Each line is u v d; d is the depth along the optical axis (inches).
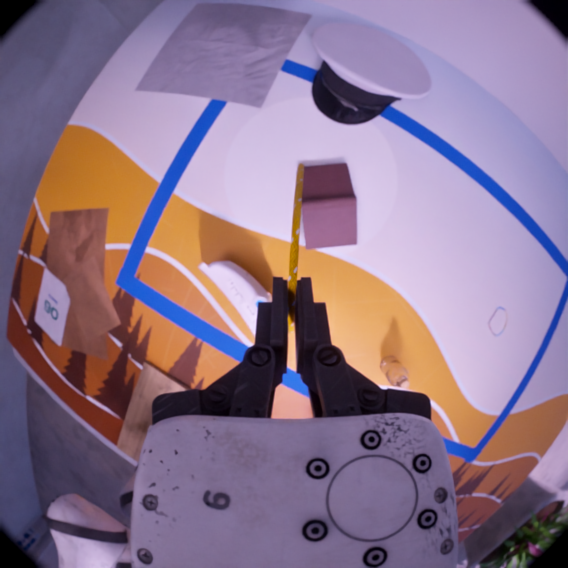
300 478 2.43
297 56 18.23
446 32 13.61
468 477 20.93
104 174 20.21
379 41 15.36
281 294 4.89
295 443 2.79
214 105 19.10
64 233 20.95
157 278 20.72
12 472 49.96
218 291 20.50
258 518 2.05
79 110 19.74
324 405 3.46
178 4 17.89
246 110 19.03
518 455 20.36
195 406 3.68
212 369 21.14
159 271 20.66
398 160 18.71
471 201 18.55
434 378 20.11
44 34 18.46
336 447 2.73
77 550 6.31
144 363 20.97
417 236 19.18
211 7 17.83
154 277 20.73
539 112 14.04
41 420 59.96
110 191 20.32
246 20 17.93
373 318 19.97
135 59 18.90
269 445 2.77
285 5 17.51
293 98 18.71
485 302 19.24
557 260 18.18
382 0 13.74
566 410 19.41
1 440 45.16
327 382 3.72
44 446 61.64
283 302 4.82
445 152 18.31
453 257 19.12
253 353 4.10
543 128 15.27
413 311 19.73
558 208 17.64
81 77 34.55
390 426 2.93
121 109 19.53
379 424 2.96
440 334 19.75
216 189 19.78
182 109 19.28
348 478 2.41
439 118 18.01
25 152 32.96
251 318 16.82
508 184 18.05
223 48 18.42
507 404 19.88
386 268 19.57
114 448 23.17
